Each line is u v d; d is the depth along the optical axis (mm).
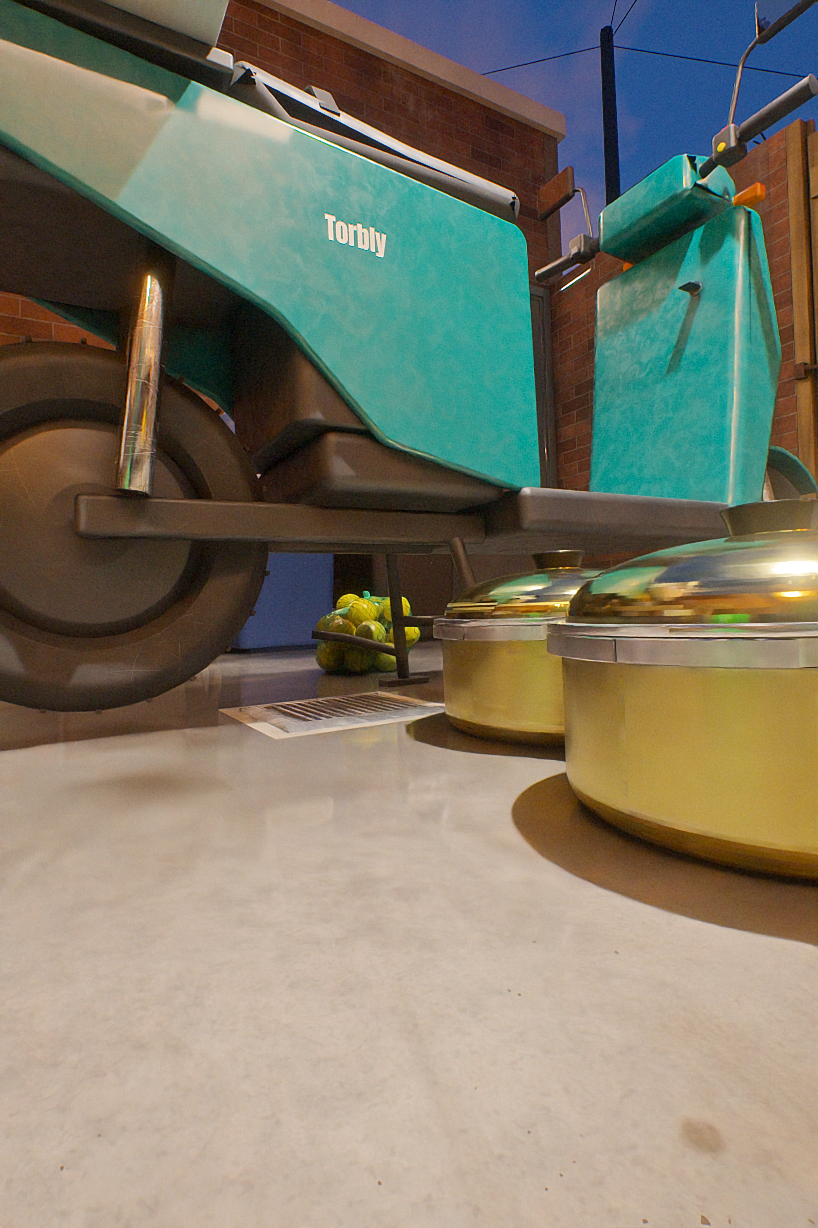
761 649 289
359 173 797
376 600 1460
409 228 833
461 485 890
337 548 1024
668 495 1271
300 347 763
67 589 740
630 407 1379
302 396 775
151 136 673
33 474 725
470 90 3507
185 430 805
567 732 425
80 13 640
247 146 725
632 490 1352
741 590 309
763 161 2681
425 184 878
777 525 390
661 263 1327
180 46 688
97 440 764
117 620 774
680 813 325
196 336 1004
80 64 640
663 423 1298
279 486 935
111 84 654
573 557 702
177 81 688
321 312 768
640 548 1301
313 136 768
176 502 754
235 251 716
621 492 1379
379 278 809
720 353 1198
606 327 1453
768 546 331
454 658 678
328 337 772
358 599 1419
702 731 316
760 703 299
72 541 738
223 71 715
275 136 743
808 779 289
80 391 747
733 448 1165
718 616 312
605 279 3447
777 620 297
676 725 325
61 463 739
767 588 303
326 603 2439
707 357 1222
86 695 743
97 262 791
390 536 899
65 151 632
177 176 686
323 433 800
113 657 759
